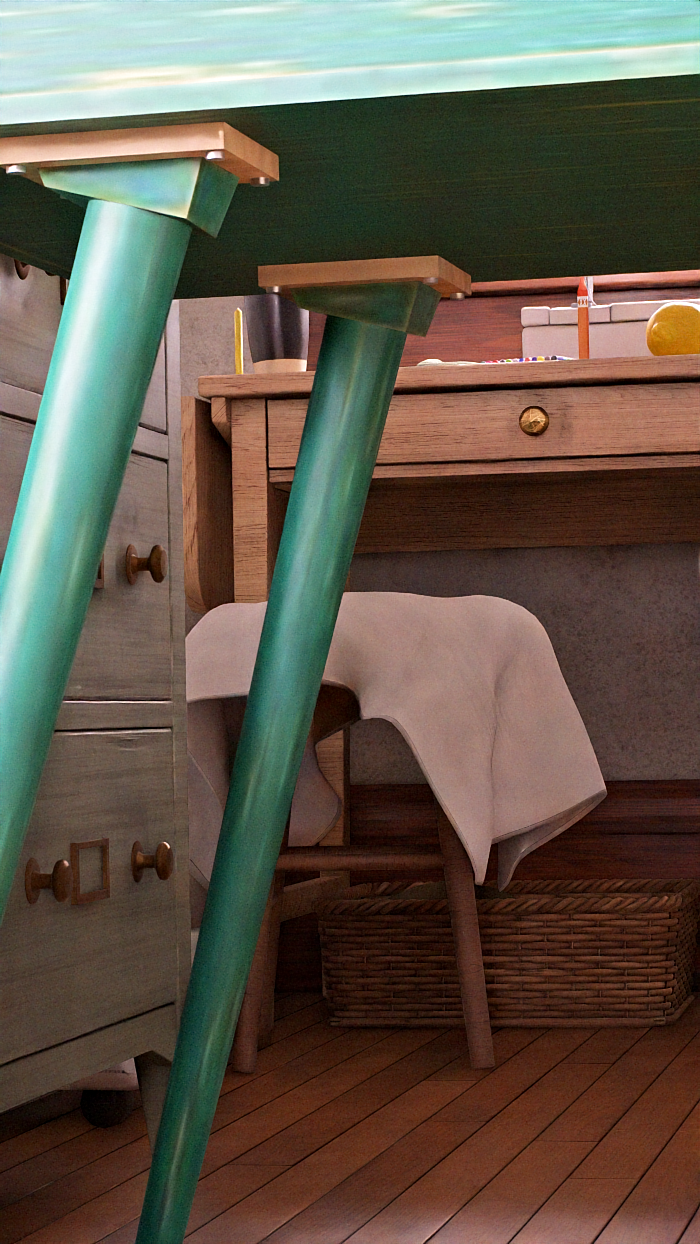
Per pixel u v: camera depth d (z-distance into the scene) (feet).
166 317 4.691
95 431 4.628
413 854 10.242
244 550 11.601
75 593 4.648
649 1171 7.864
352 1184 7.746
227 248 5.742
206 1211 7.370
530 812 10.252
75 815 7.173
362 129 4.601
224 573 11.911
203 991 6.130
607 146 4.781
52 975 6.966
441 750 9.797
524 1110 9.114
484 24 4.322
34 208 5.248
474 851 9.792
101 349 4.624
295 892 12.046
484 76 4.320
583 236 5.686
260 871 6.110
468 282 6.144
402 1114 9.079
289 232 5.567
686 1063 10.231
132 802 7.648
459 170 4.966
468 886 10.205
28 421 6.942
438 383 11.347
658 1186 7.613
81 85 4.472
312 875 13.175
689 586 12.939
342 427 6.008
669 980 11.412
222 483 11.918
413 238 5.667
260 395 11.542
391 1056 10.624
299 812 11.109
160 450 7.982
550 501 12.805
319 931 11.688
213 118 4.492
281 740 6.074
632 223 5.545
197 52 4.428
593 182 5.105
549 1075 9.974
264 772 6.079
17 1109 9.382
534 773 10.265
